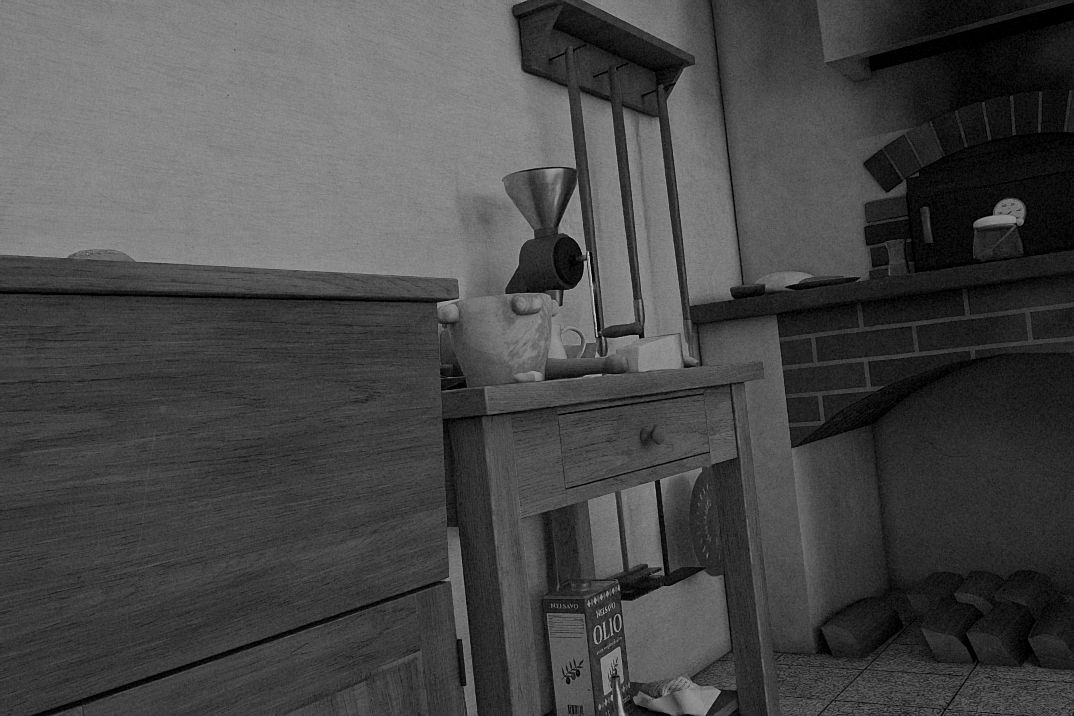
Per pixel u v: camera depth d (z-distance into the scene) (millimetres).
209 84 1560
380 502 1022
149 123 1462
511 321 1477
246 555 879
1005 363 3174
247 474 886
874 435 3409
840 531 3030
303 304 953
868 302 2639
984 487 3219
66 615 740
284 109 1685
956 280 2450
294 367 939
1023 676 2383
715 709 1871
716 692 1865
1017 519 3167
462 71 2107
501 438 1289
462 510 1287
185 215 1497
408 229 1914
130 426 794
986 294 2478
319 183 1733
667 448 1675
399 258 1884
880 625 2811
